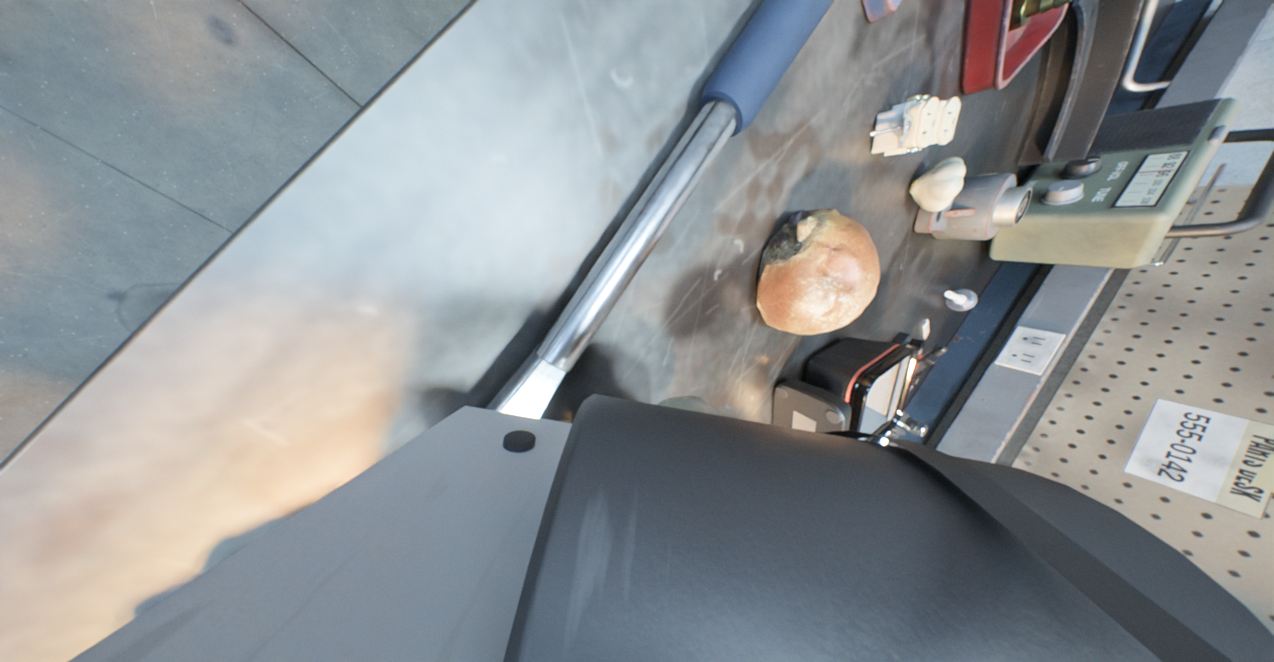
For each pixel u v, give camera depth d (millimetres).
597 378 195
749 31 153
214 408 112
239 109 618
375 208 118
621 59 145
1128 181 392
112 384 99
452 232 133
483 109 125
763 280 228
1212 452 361
